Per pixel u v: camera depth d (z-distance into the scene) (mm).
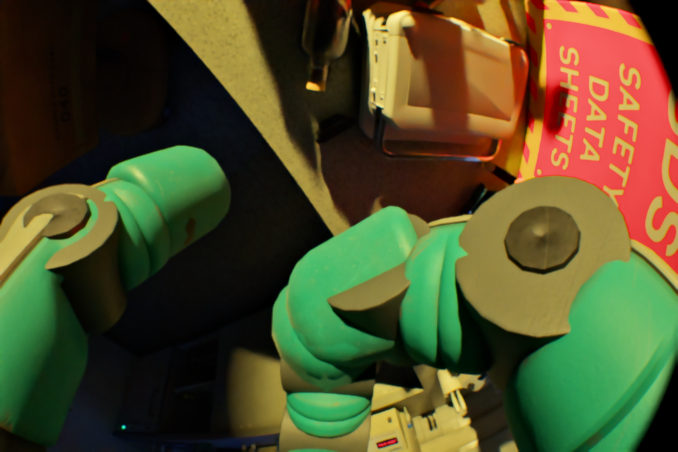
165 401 1492
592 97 79
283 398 1056
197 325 1880
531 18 109
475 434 702
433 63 133
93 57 391
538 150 190
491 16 133
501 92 136
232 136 1086
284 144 233
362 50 170
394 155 199
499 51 113
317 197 266
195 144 1101
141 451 1522
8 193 287
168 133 1065
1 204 1214
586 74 74
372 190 261
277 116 218
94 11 326
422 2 135
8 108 222
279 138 230
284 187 1234
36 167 317
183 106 999
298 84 201
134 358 2094
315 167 247
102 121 774
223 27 170
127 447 1453
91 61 389
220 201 64
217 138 1089
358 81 197
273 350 1312
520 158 226
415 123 165
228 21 167
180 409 1539
